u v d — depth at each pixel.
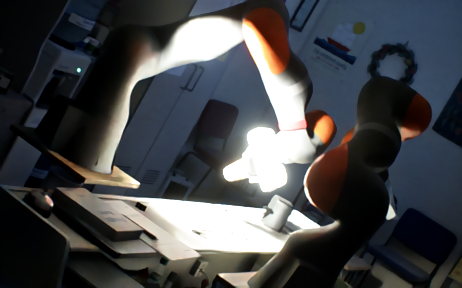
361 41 9.076
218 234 3.540
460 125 8.645
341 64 9.139
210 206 3.817
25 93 5.846
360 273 7.839
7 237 2.732
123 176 3.509
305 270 2.970
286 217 4.016
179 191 8.307
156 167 7.244
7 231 2.733
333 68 9.167
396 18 8.968
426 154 8.760
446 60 8.756
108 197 3.235
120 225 2.879
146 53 3.316
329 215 3.046
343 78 9.120
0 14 5.939
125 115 3.393
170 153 7.293
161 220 3.333
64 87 6.398
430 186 8.722
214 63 7.123
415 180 8.780
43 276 2.675
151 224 3.221
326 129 3.421
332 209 3.016
